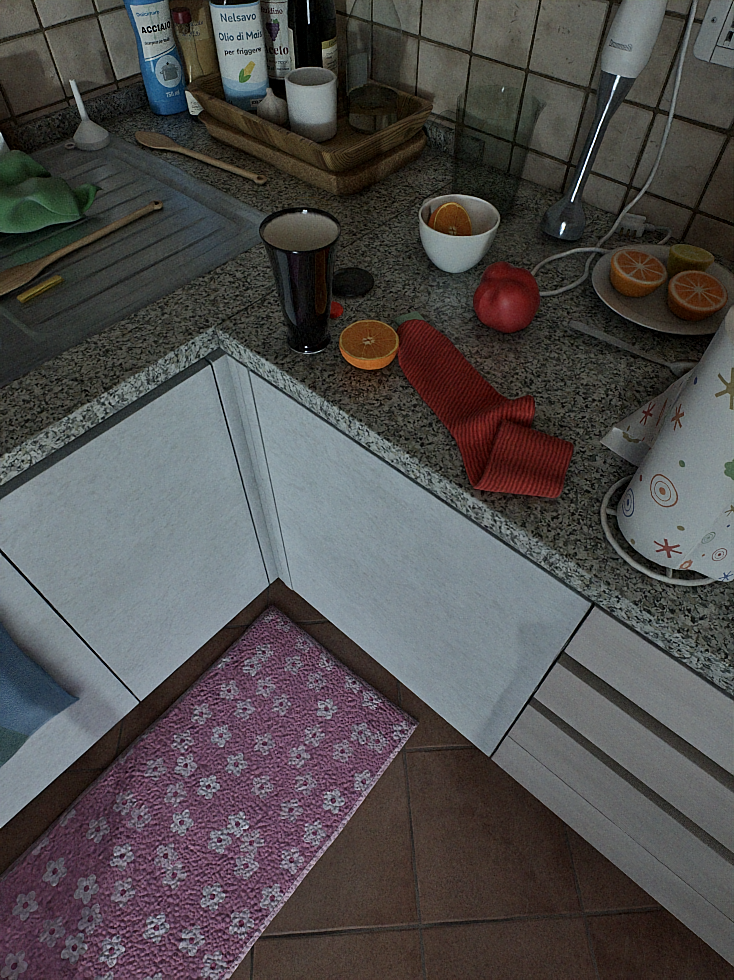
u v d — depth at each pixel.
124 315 0.793
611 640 0.647
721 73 0.762
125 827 1.206
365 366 0.712
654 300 0.809
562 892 1.150
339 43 1.106
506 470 0.619
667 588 0.563
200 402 0.872
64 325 0.792
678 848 0.841
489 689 0.950
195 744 1.300
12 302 0.820
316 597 1.274
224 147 1.082
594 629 0.656
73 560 0.850
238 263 0.869
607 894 1.148
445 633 0.933
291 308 0.699
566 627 0.691
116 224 0.922
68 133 1.108
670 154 0.854
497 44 0.921
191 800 1.235
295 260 0.636
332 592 1.182
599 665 0.692
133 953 1.087
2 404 0.699
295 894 1.145
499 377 0.731
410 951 1.095
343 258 0.878
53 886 1.146
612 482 0.637
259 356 0.752
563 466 0.632
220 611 1.258
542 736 0.922
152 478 0.882
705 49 0.749
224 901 1.134
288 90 0.944
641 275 0.783
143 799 1.236
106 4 1.060
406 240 0.907
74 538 0.828
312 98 0.937
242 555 1.202
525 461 0.628
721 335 0.427
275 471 1.000
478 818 1.223
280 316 0.798
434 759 1.290
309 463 0.891
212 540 1.091
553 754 0.935
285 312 0.712
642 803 0.832
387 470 0.749
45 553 0.803
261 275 0.852
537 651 0.771
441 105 1.045
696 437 0.465
